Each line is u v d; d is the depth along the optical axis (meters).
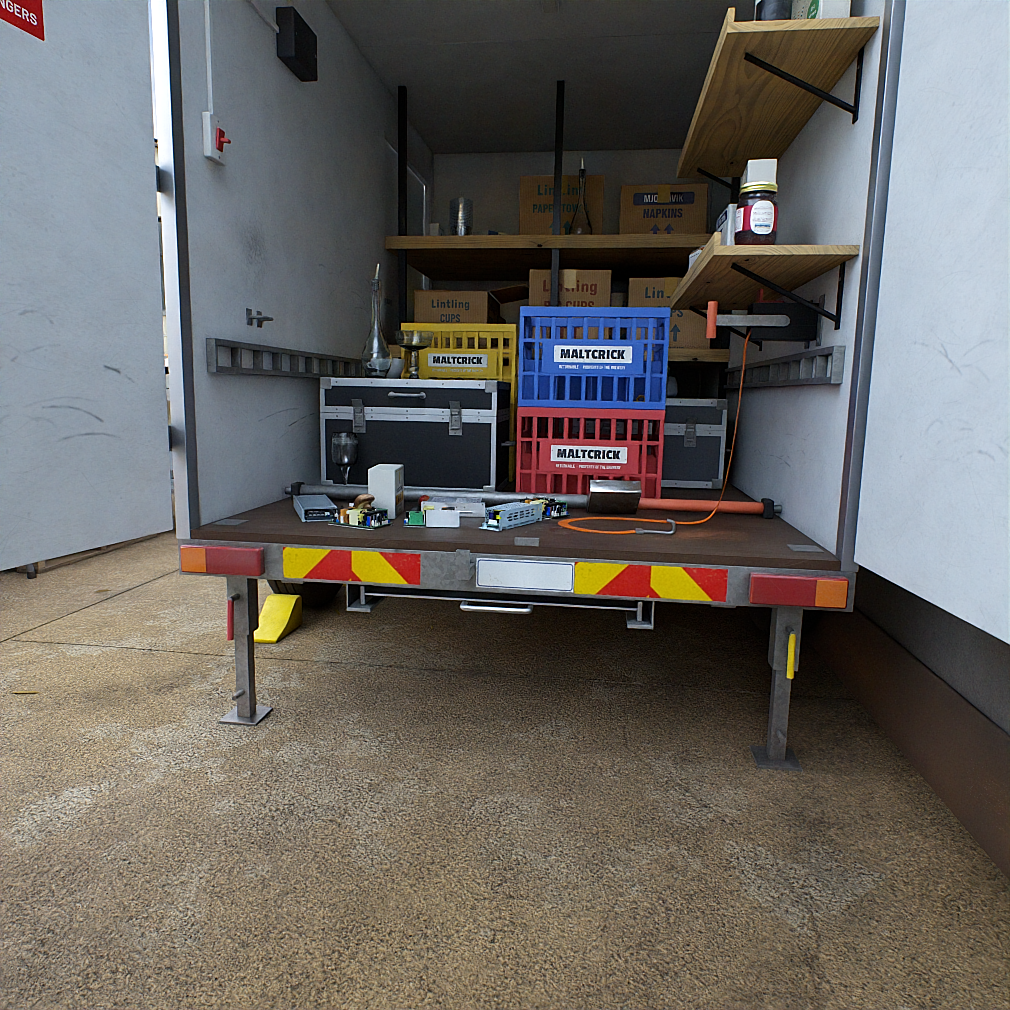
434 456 2.115
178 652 2.127
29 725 1.649
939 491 1.070
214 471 1.671
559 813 1.346
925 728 1.499
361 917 1.070
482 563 1.496
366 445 2.134
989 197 0.969
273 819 1.309
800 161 1.844
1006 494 0.918
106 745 1.565
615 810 1.360
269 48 1.855
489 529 1.640
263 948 1.007
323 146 2.226
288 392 2.048
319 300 2.243
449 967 0.981
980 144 0.992
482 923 1.063
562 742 1.621
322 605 2.601
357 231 2.558
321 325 2.267
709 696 1.887
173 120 1.455
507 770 1.496
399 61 2.587
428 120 3.145
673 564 1.445
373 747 1.580
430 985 0.950
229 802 1.360
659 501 1.914
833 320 1.490
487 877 1.164
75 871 1.158
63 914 1.064
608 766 1.521
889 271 1.242
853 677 1.922
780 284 1.769
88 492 1.310
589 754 1.570
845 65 1.484
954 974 0.987
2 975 0.952
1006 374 0.924
